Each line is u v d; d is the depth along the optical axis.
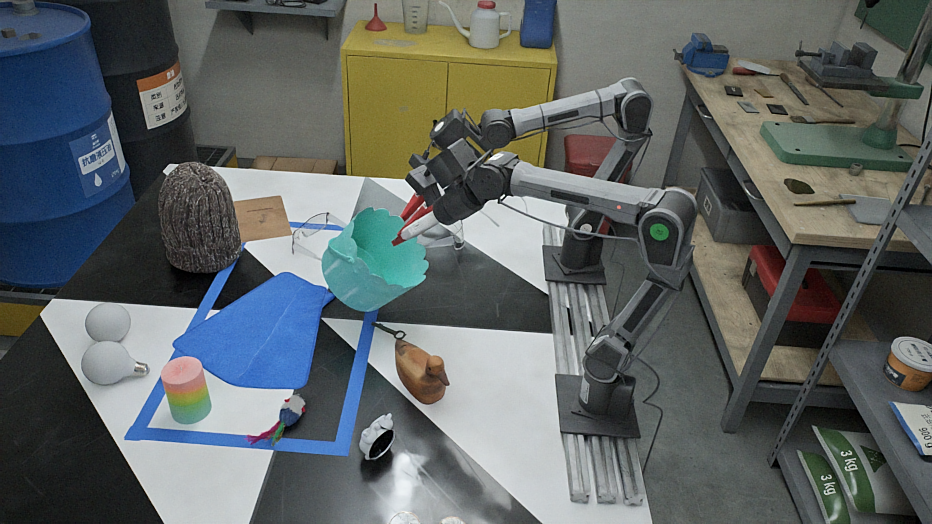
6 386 1.215
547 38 2.855
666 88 3.203
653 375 2.589
